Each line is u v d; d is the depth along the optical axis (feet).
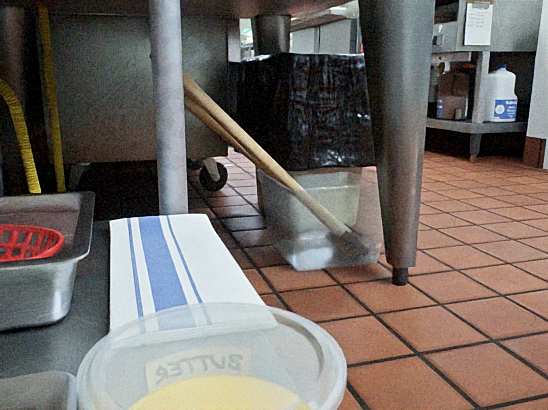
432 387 2.475
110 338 1.279
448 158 9.374
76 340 1.311
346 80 4.572
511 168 8.332
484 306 3.342
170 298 1.489
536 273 3.898
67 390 0.964
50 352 1.254
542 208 5.809
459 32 8.119
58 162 4.963
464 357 2.739
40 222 2.004
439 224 5.200
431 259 4.206
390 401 2.370
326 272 3.948
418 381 2.524
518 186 6.972
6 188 5.977
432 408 2.318
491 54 9.612
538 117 8.326
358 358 2.733
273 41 5.744
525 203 6.041
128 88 5.855
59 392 1.001
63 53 5.582
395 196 3.460
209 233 2.117
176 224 2.207
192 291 1.542
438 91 9.659
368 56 3.442
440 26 8.675
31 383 1.002
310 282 3.744
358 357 2.743
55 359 1.223
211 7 5.058
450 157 9.487
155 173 8.029
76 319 1.425
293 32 15.200
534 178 7.517
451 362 2.691
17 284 1.301
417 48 3.252
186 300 1.475
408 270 3.971
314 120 4.541
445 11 8.904
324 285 3.699
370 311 3.289
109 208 5.891
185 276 1.658
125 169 8.395
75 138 5.819
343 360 2.715
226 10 5.289
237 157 9.592
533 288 3.625
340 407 2.328
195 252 1.878
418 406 2.333
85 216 1.686
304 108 4.462
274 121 4.487
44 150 9.477
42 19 4.592
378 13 3.221
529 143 8.507
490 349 2.817
